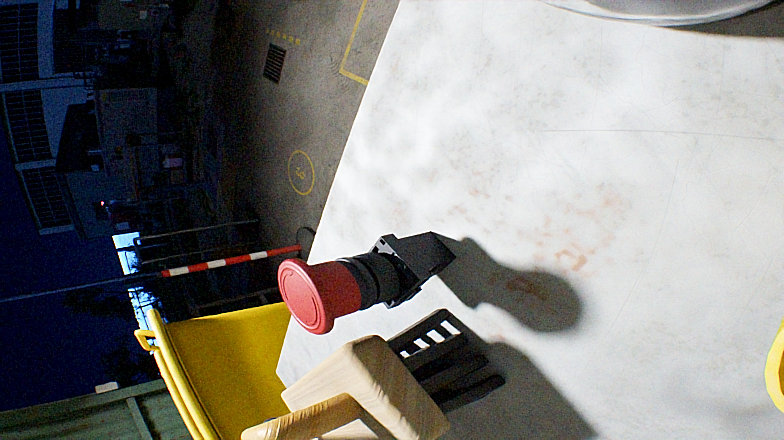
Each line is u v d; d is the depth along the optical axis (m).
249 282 3.725
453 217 0.163
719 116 0.073
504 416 0.161
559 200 0.121
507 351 0.154
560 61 0.105
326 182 1.943
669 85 0.081
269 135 2.413
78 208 8.153
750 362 0.073
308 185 2.115
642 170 0.095
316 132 1.908
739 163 0.072
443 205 0.166
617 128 0.098
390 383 0.137
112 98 4.594
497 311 0.154
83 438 1.027
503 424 0.163
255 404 0.523
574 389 0.127
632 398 0.107
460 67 0.138
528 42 0.112
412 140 0.172
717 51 0.067
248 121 2.686
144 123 5.234
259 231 3.021
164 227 10.377
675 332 0.094
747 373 0.073
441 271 0.178
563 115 0.111
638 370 0.105
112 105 4.674
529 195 0.130
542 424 0.142
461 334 0.173
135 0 3.160
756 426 0.067
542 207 0.127
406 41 0.157
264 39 2.189
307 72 1.845
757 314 0.072
